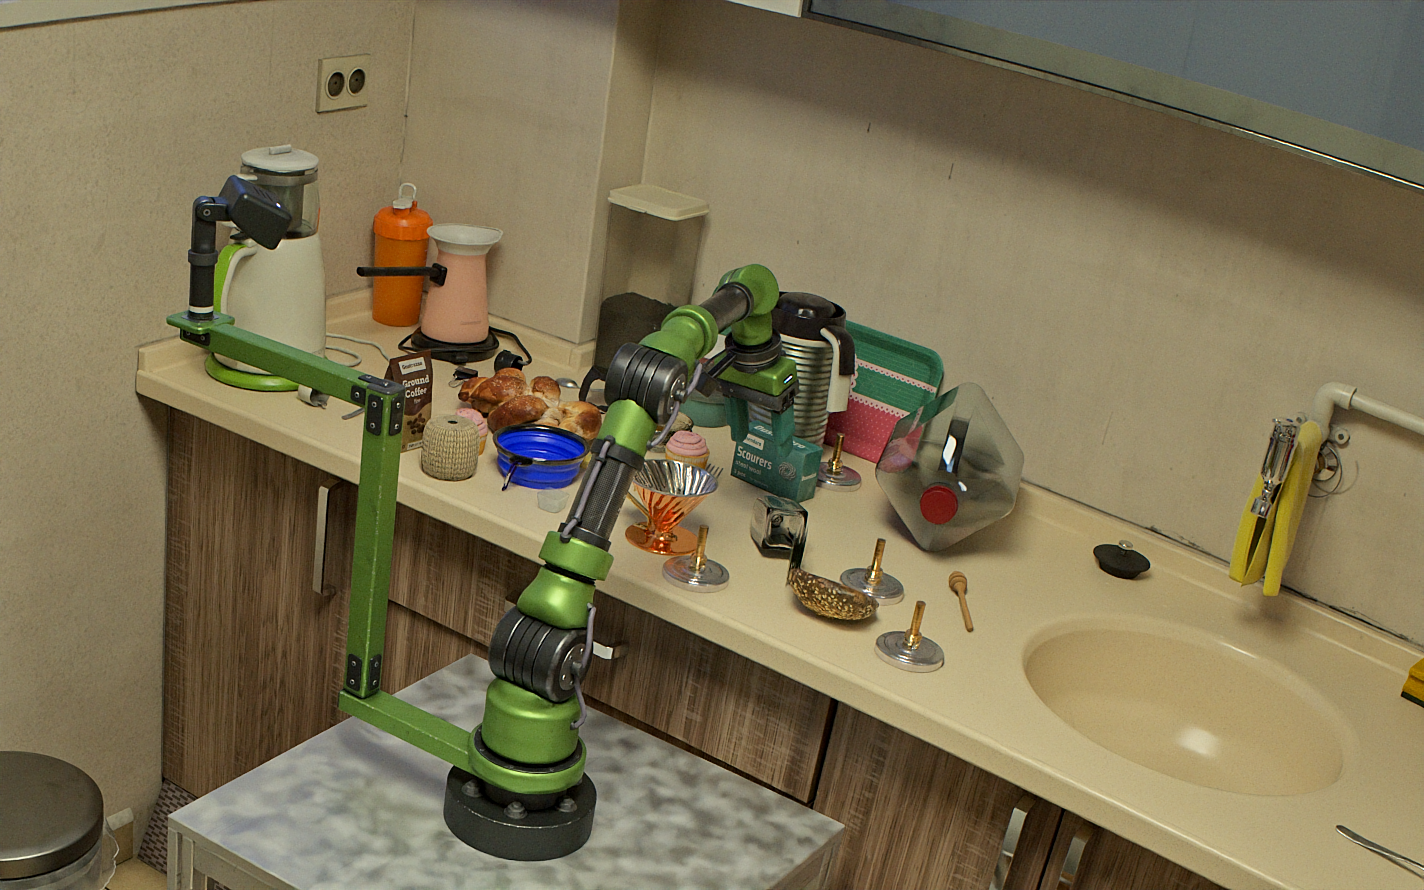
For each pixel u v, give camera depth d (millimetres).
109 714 3025
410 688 2353
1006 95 2297
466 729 2278
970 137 2360
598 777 2207
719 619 2158
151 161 2548
